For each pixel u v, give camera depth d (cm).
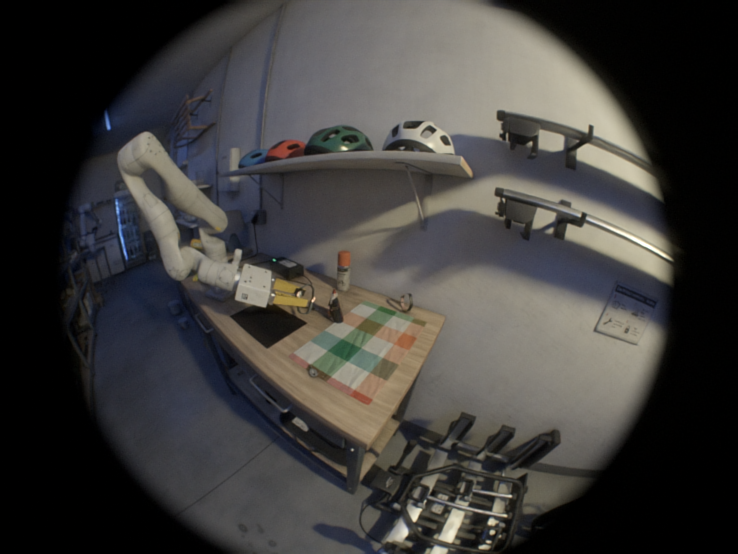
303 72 71.6
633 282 33.0
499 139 48.1
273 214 112.1
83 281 120.0
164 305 202.4
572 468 53.4
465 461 88.7
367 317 73.4
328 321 69.9
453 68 44.7
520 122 34.3
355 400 43.0
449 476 81.3
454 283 72.1
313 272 104.9
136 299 199.9
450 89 48.8
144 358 122.5
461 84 46.2
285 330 63.3
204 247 66.7
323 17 53.0
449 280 72.8
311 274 102.6
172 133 214.1
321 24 55.5
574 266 46.5
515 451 74.7
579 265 45.4
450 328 78.0
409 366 53.5
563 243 47.1
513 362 66.8
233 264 52.3
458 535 43.3
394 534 46.4
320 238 98.5
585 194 38.2
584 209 39.8
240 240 142.6
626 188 27.9
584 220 31.4
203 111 134.3
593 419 46.8
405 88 55.8
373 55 54.6
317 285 92.6
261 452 88.9
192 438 81.4
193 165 170.8
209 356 149.8
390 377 49.9
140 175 29.7
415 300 82.6
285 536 46.2
